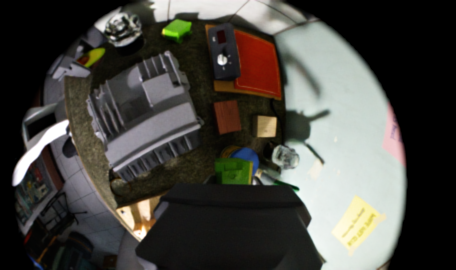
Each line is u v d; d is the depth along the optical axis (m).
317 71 0.096
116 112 0.141
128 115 0.159
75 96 0.077
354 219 0.116
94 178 0.190
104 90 0.100
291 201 0.054
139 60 0.108
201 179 0.292
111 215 1.058
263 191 0.067
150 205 0.261
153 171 0.241
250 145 0.286
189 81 0.168
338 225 0.168
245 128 0.257
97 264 1.455
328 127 0.154
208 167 0.281
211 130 0.237
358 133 0.080
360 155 0.090
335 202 0.181
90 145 0.154
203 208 0.061
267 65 0.164
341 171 0.152
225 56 0.126
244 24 0.084
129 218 0.259
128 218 0.258
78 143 0.135
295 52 0.105
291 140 0.291
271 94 0.211
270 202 0.056
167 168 0.249
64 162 0.539
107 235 1.172
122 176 0.182
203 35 0.106
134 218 0.264
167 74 0.126
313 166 0.239
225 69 0.144
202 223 0.050
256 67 0.165
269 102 0.235
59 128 0.122
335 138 0.146
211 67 0.156
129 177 0.189
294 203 0.053
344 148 0.130
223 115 0.206
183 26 0.068
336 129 0.134
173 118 0.167
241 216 0.052
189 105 0.163
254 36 0.110
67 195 0.682
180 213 0.058
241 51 0.137
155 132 0.169
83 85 0.076
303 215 0.053
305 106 0.191
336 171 0.168
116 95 0.120
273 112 0.253
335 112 0.118
